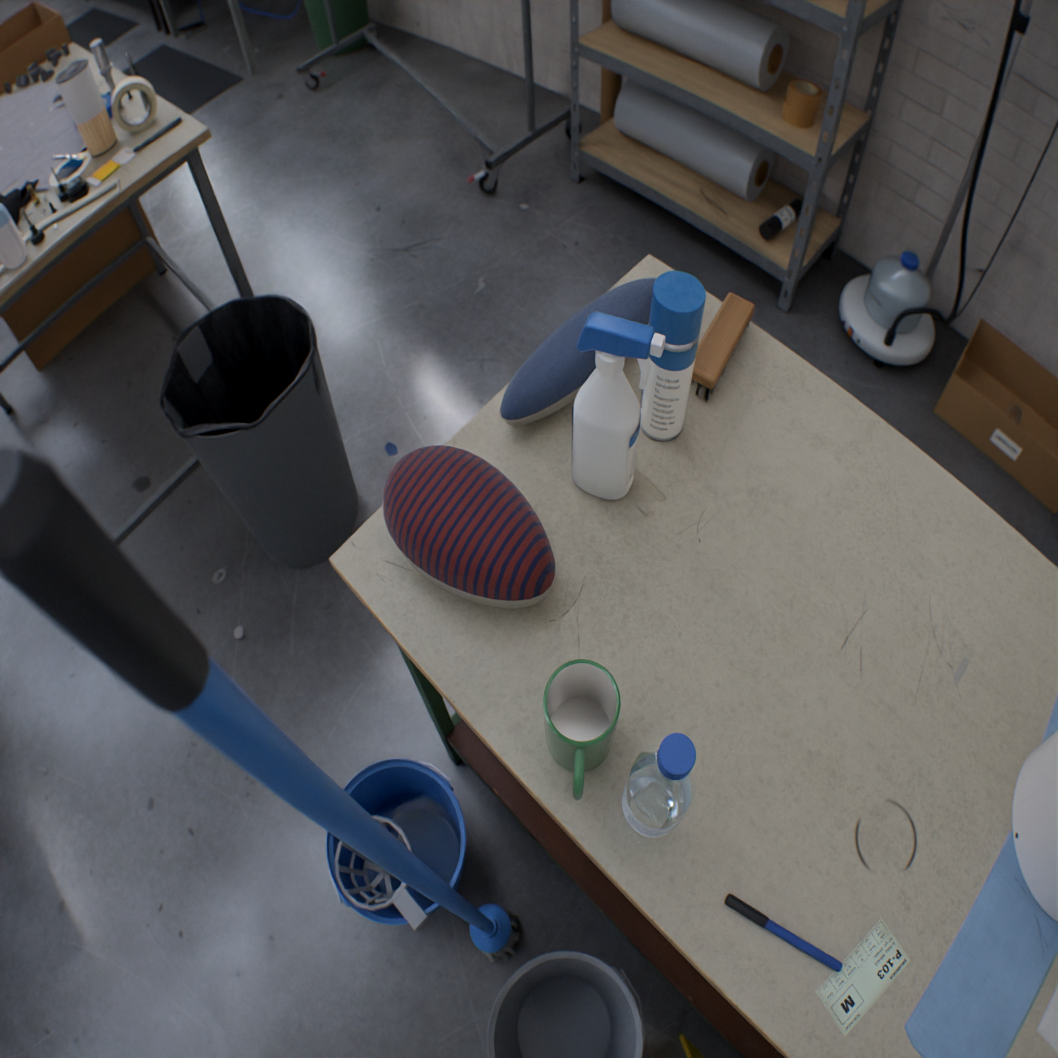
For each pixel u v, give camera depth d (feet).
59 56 5.512
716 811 2.315
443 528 2.539
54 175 3.957
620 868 2.256
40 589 0.477
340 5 10.004
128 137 4.409
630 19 6.621
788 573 2.710
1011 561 2.641
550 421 3.139
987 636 2.500
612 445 2.635
